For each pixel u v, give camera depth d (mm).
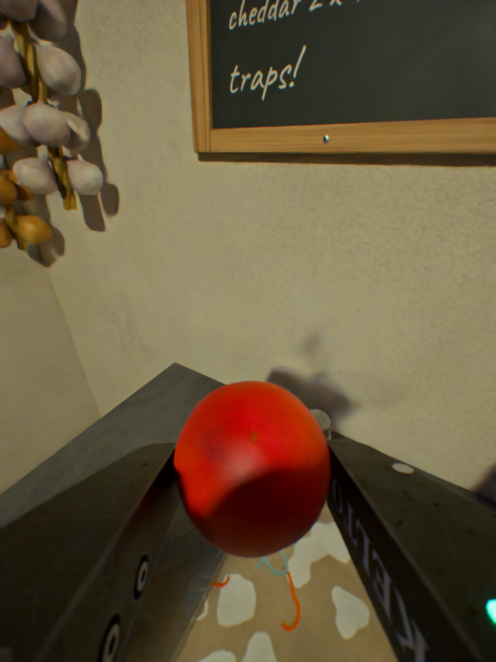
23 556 51
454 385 326
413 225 276
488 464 349
